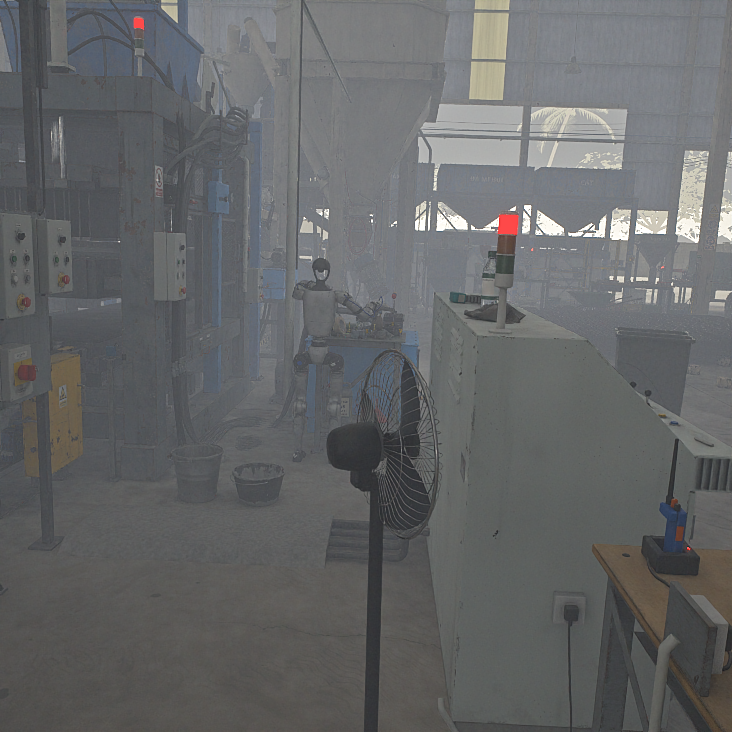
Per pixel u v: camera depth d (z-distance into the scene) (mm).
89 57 4854
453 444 2314
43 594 2797
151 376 4079
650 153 18862
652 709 1094
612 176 16505
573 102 18625
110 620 2628
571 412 1873
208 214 5261
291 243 5452
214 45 19068
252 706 2177
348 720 2130
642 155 18883
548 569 1951
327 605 2799
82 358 4266
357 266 10889
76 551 3154
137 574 2992
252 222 6935
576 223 17439
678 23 18273
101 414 4148
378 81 9375
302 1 5191
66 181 4095
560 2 18359
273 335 8846
